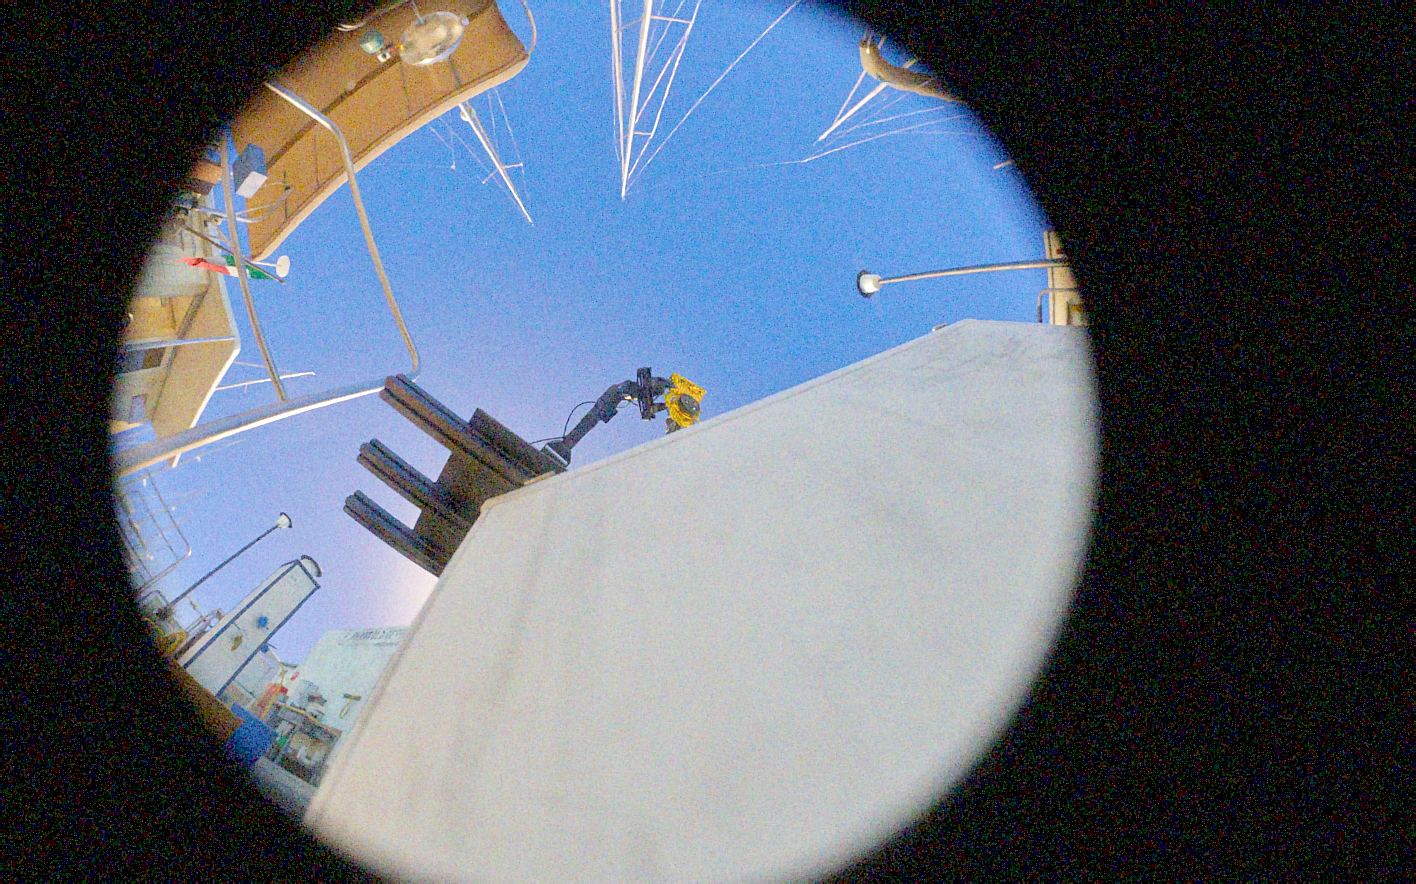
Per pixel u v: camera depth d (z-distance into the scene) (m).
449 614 0.198
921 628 0.070
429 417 0.383
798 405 0.310
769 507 0.185
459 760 0.087
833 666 0.080
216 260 0.775
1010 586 0.053
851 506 0.148
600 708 0.103
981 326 0.261
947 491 0.113
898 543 0.109
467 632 0.174
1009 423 0.113
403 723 0.108
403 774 0.078
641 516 0.239
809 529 0.151
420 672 0.145
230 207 0.187
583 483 0.348
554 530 0.270
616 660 0.125
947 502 0.108
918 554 0.097
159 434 1.881
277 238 1.108
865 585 0.102
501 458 0.411
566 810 0.062
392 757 0.087
